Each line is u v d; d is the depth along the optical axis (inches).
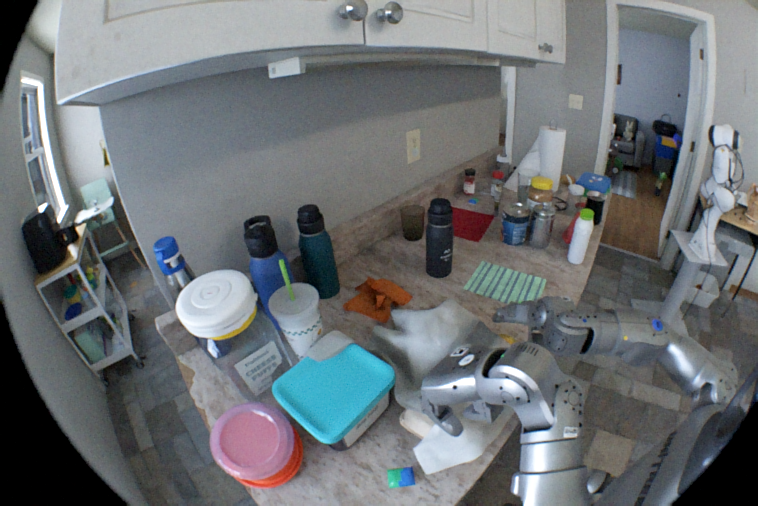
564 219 41.13
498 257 34.24
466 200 48.77
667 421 31.25
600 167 82.39
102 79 6.39
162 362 52.58
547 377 8.29
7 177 19.42
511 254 34.56
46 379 13.57
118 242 93.15
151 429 34.86
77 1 4.14
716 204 38.96
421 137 43.11
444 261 30.62
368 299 28.30
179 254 18.24
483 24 23.31
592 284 74.91
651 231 95.17
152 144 18.03
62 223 54.96
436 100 43.61
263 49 11.06
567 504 4.69
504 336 22.36
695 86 59.82
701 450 3.89
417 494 12.07
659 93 147.44
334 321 26.39
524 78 90.40
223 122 22.27
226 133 22.74
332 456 14.58
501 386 8.67
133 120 16.33
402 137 40.01
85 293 38.85
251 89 23.35
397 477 12.75
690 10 43.83
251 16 10.08
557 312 13.75
